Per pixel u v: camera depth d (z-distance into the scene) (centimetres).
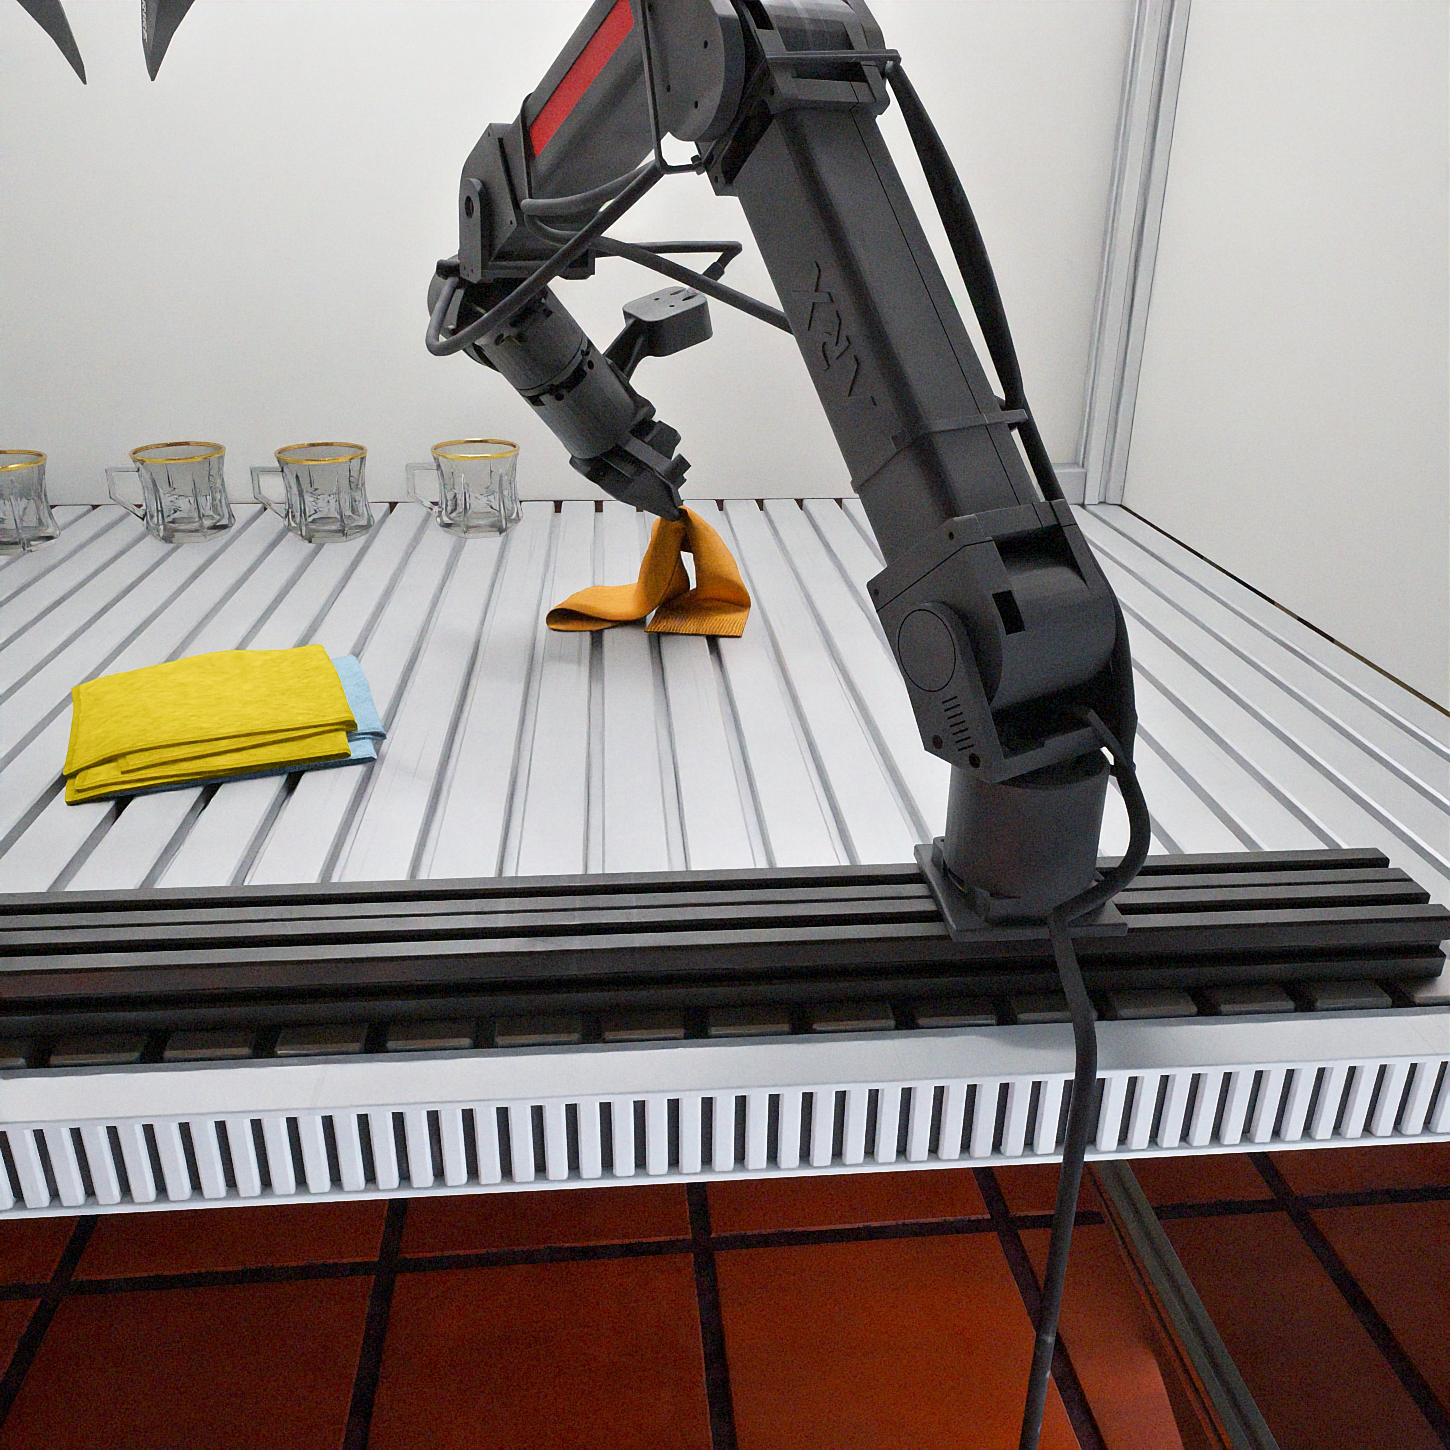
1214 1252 146.8
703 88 51.6
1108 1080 47.9
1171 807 66.9
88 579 103.4
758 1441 124.2
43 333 118.1
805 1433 125.0
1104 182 120.9
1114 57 116.6
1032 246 122.6
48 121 111.3
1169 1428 126.0
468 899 52.6
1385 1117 49.8
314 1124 45.4
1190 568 108.5
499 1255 145.6
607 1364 132.0
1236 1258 146.0
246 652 80.6
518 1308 138.4
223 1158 46.1
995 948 50.1
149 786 66.9
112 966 47.1
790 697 83.6
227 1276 142.4
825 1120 47.4
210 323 119.0
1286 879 54.0
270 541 113.3
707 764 71.1
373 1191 46.8
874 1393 129.2
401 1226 149.5
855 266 49.3
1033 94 117.3
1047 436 130.2
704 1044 48.6
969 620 46.8
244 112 112.3
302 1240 146.9
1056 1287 47.4
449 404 123.8
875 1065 47.6
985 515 47.3
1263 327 100.8
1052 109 117.9
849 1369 131.8
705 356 124.1
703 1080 46.7
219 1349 133.2
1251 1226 150.6
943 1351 134.0
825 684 82.6
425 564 106.9
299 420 123.1
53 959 47.5
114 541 112.4
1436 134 79.4
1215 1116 49.4
